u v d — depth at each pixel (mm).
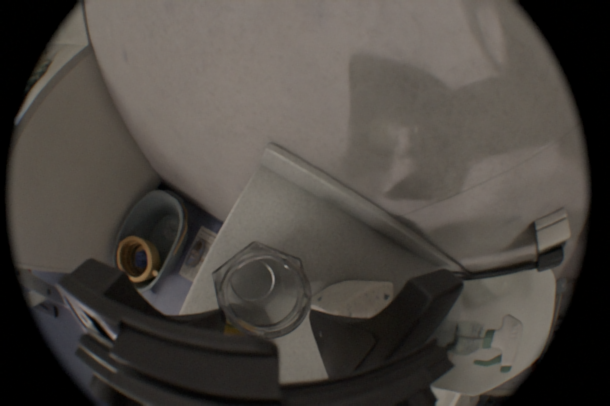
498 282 183
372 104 126
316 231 238
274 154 211
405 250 284
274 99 160
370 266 249
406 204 211
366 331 53
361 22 74
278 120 183
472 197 143
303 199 247
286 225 227
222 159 308
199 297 162
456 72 69
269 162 229
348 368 57
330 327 84
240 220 209
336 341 74
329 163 211
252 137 224
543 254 62
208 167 366
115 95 242
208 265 178
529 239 114
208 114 213
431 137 123
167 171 564
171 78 168
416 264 285
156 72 162
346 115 146
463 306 239
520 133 60
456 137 108
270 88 150
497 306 155
